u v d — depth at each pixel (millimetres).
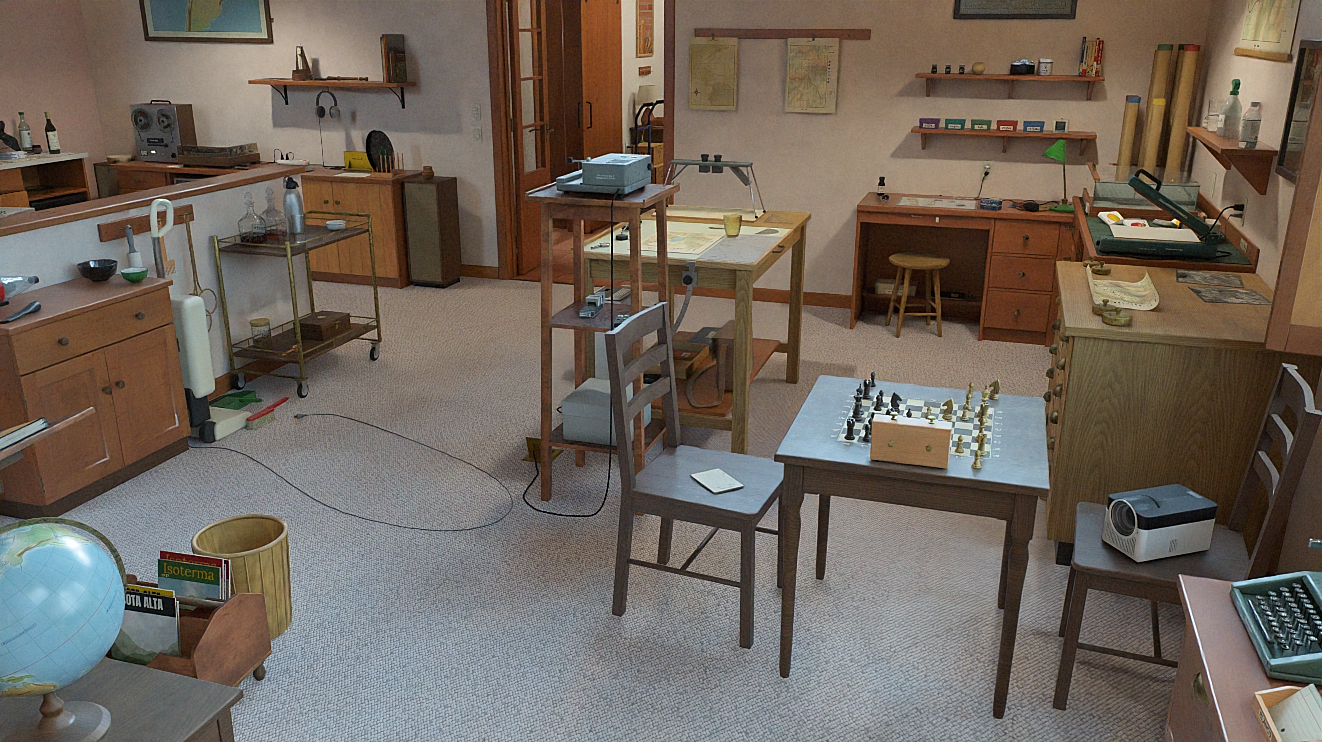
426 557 3744
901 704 2945
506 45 7301
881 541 3866
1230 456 3389
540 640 3245
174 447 4589
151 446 4427
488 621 3347
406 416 5073
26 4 7745
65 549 1814
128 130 8419
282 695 2978
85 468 4116
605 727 2847
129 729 1962
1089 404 3479
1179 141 5709
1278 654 1885
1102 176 5282
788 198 6902
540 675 3072
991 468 2720
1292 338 3044
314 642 3232
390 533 3918
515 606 3433
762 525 3987
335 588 3539
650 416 4297
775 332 6452
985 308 6323
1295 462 2510
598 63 9199
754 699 2965
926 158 6550
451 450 4674
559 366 5810
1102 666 3121
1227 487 3421
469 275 7823
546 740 2795
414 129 7610
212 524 3267
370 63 7558
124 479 4338
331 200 7399
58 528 1867
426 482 4350
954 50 6306
